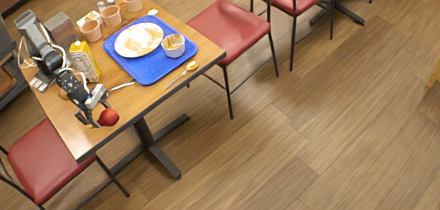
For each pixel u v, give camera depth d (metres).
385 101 2.206
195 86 2.512
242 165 2.091
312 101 2.294
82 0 3.443
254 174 2.045
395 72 2.337
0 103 2.468
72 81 1.183
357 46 2.534
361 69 2.397
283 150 2.111
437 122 2.035
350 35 2.612
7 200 2.138
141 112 1.465
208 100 2.420
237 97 2.401
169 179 2.101
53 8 3.461
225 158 2.136
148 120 2.389
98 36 1.784
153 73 1.580
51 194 1.613
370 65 2.407
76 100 1.252
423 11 2.693
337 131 2.131
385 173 1.907
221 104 2.385
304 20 2.778
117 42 1.719
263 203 1.929
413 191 1.800
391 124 2.095
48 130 1.816
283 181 1.990
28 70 1.744
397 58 2.411
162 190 2.063
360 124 2.134
